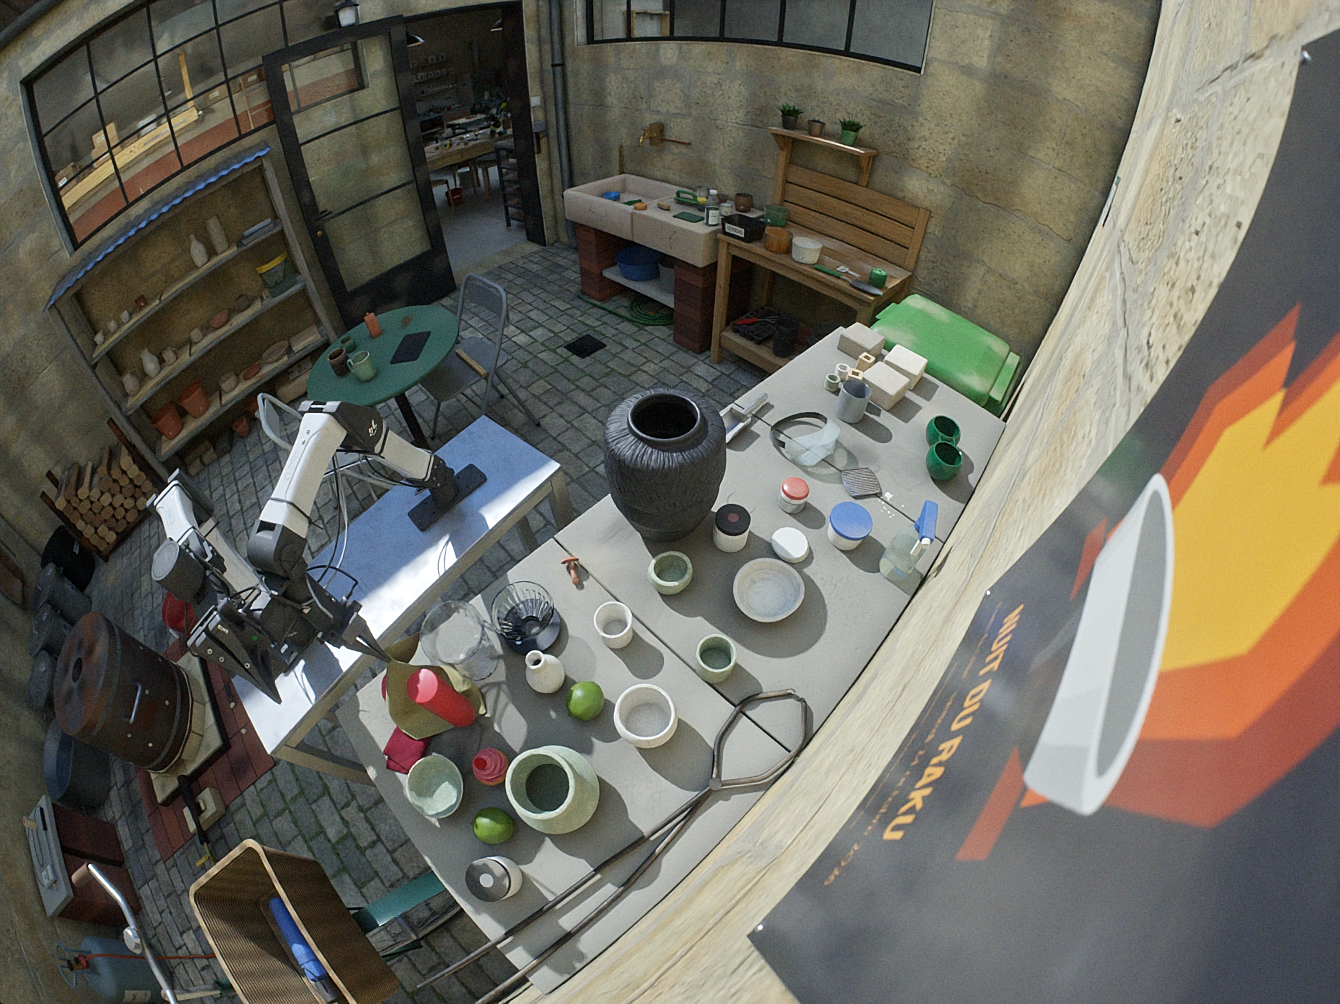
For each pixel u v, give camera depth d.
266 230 1.805
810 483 1.116
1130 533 0.136
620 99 2.476
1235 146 0.099
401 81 1.982
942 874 0.106
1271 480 0.057
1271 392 0.064
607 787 0.707
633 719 0.775
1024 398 1.163
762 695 0.803
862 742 0.400
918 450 1.198
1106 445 0.240
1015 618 0.222
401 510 1.014
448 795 0.664
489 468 1.096
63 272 0.906
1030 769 0.109
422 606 0.909
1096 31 0.719
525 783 0.628
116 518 1.706
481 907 0.558
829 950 0.119
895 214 1.889
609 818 0.674
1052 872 0.065
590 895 0.591
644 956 0.331
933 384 1.383
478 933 1.053
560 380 2.651
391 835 1.220
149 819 0.924
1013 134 1.278
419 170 2.523
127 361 1.588
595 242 2.829
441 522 0.998
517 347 2.858
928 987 0.065
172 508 0.474
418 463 0.863
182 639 1.512
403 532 0.977
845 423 1.248
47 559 1.272
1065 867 0.062
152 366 1.640
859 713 0.557
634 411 0.817
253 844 0.473
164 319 1.708
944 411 1.305
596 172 3.064
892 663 0.611
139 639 1.453
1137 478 0.152
